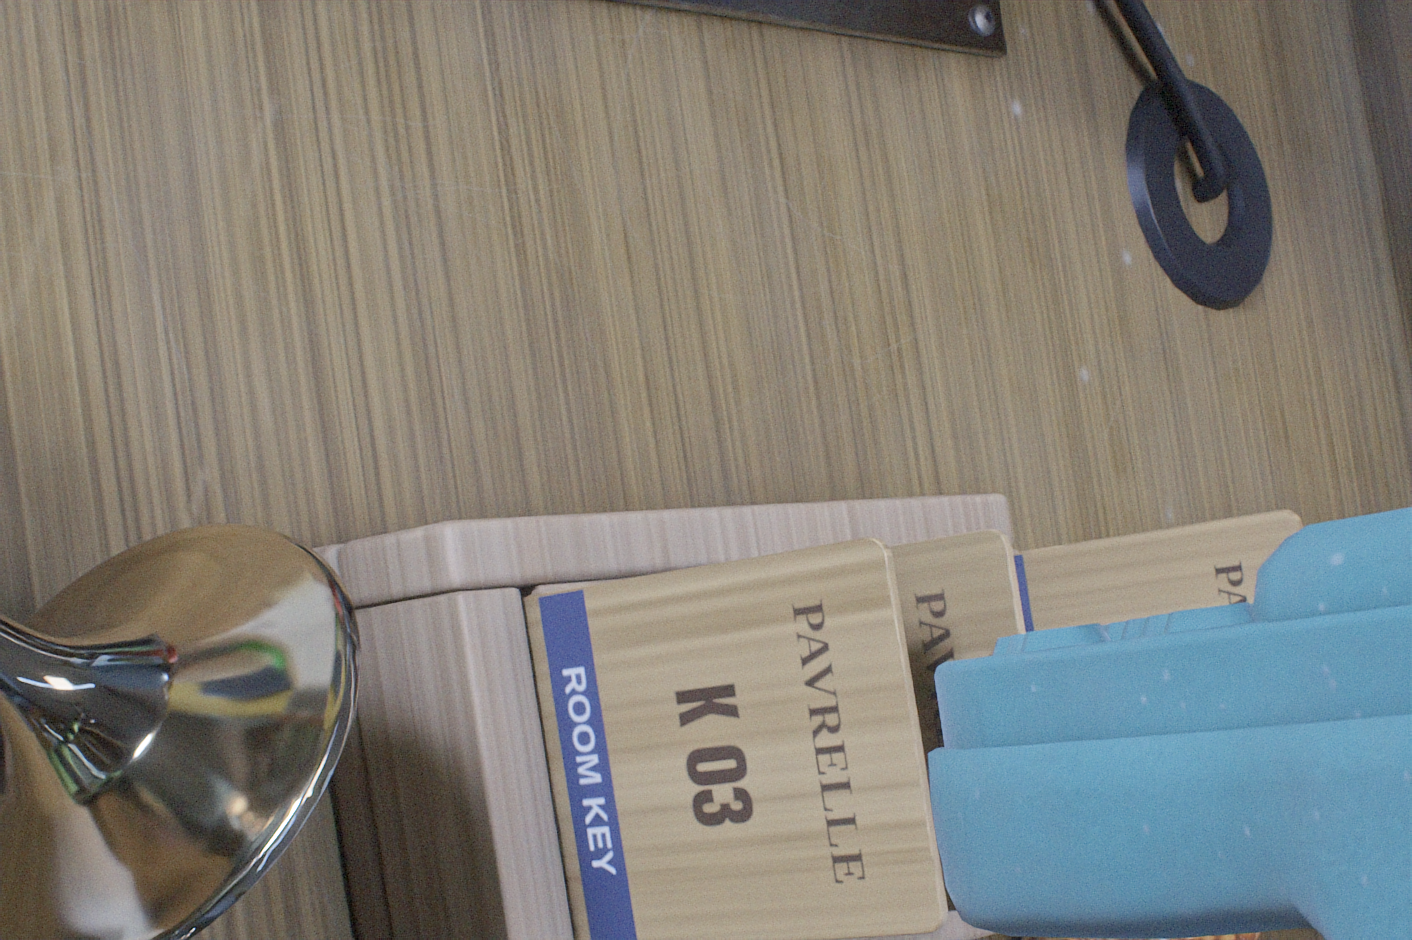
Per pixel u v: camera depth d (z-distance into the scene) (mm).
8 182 383
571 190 470
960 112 558
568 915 400
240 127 417
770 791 379
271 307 417
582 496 462
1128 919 95
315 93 429
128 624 342
